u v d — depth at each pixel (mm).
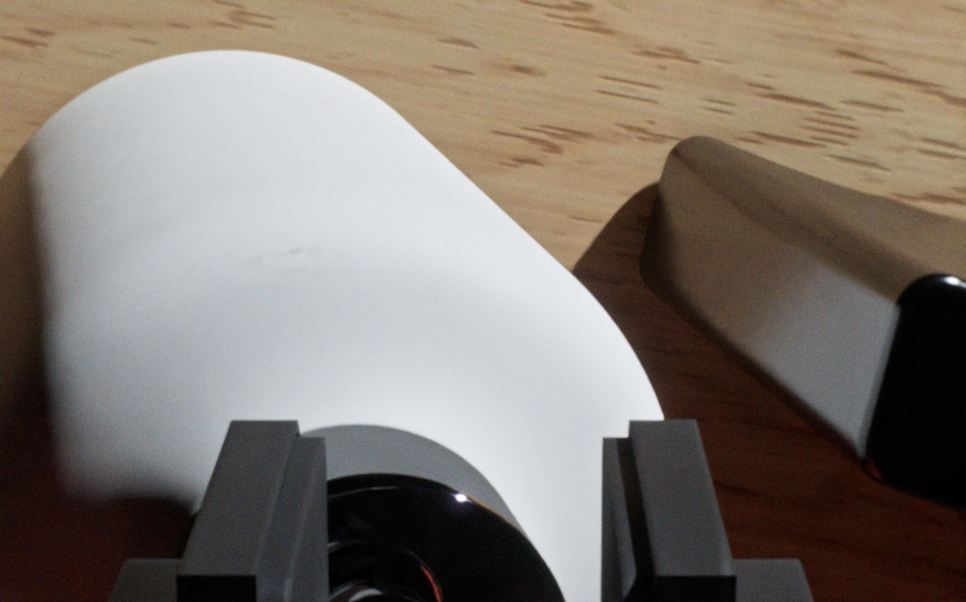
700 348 379
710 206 345
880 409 279
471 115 367
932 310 277
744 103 373
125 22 356
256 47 360
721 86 372
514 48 366
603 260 374
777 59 372
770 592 192
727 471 384
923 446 280
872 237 297
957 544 392
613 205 373
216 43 359
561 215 372
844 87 375
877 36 374
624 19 367
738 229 332
